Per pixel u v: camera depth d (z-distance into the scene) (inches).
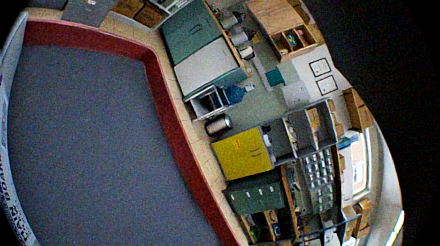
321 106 61.40
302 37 60.17
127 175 4.70
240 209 66.53
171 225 5.40
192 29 60.55
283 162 66.25
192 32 60.85
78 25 2.51
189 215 6.72
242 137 69.22
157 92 7.74
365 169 57.81
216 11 69.02
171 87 64.24
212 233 7.53
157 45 63.91
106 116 4.64
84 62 3.82
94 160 3.62
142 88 7.14
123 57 6.22
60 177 2.17
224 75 59.76
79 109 3.49
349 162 60.45
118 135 4.96
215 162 76.36
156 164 6.34
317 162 63.81
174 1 44.85
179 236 5.41
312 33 50.14
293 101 66.83
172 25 64.34
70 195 2.27
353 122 54.82
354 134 60.38
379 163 48.96
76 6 13.78
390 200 31.71
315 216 72.35
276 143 76.48
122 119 5.39
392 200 29.41
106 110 4.70
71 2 10.81
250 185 63.07
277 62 69.70
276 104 74.21
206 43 59.84
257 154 67.72
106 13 25.66
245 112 81.48
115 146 4.67
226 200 70.43
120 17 38.32
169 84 63.51
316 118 58.37
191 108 74.80
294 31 54.44
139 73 7.20
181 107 66.34
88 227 2.29
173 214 5.85
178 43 64.70
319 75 61.39
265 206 61.17
